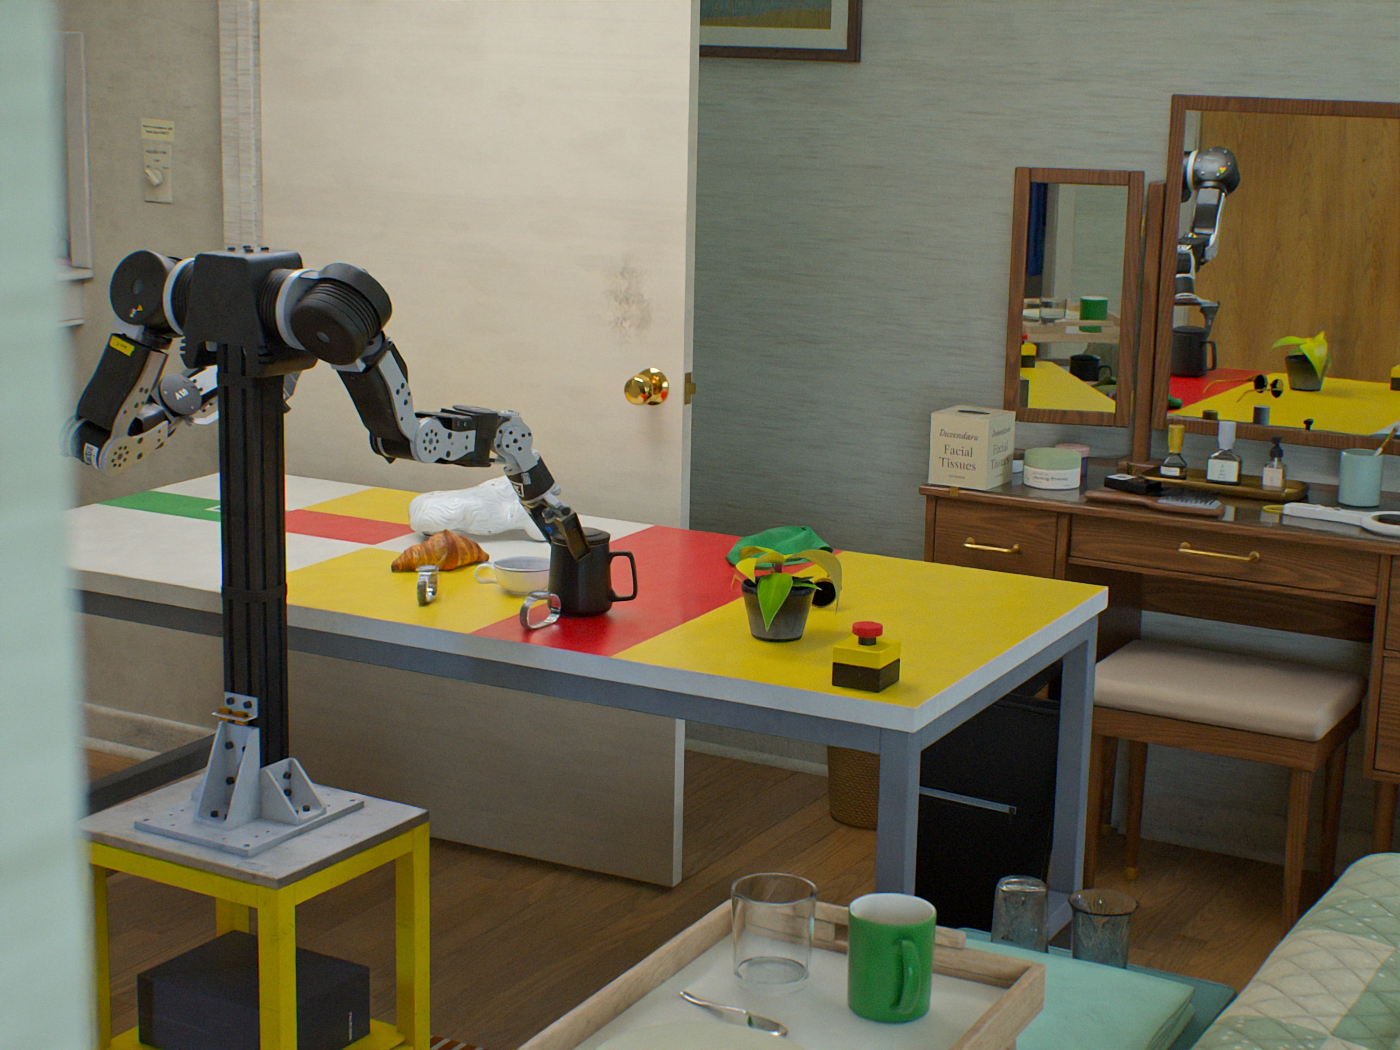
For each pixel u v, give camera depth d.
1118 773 4.673
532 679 3.285
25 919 0.317
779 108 4.783
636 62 4.030
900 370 4.753
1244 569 4.024
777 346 4.880
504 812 4.435
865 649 3.068
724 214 4.887
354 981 3.271
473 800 4.463
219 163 4.631
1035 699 4.003
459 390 4.313
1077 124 4.484
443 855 4.462
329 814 3.216
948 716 3.140
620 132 4.067
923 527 4.788
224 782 3.211
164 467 4.838
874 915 2.188
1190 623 4.546
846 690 3.074
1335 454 4.352
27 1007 0.320
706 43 4.819
